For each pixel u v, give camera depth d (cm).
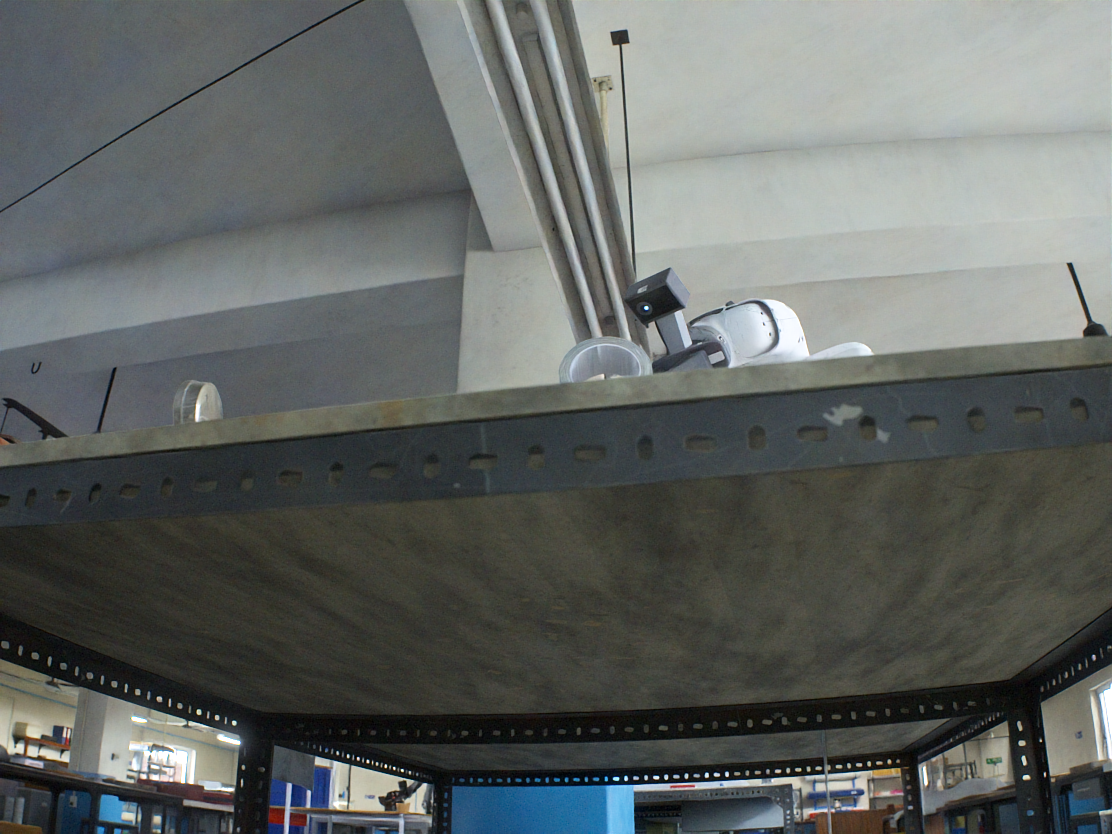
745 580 65.7
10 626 85.6
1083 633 87.8
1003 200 299.7
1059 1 253.6
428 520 54.1
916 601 72.7
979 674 107.4
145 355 380.1
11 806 853.3
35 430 546.6
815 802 1618.0
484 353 297.3
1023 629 84.8
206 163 331.6
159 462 44.8
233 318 355.3
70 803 891.3
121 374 481.6
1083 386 36.5
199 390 62.4
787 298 420.0
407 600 70.6
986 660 98.9
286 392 503.4
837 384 39.1
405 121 316.6
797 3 265.9
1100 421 35.6
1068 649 95.4
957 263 320.0
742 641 84.2
